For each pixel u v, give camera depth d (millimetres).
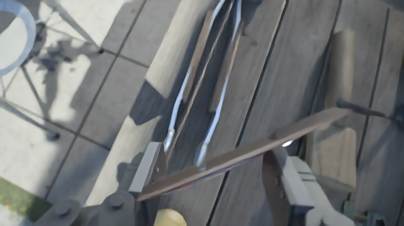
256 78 351
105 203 77
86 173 927
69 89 1011
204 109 342
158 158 103
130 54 1039
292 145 325
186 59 360
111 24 1077
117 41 1056
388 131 326
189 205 312
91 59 1040
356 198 307
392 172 312
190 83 324
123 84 1007
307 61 353
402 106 326
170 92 349
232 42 336
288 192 72
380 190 308
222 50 363
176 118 340
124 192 81
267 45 362
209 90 349
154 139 334
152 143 111
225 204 310
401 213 300
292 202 68
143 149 331
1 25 732
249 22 373
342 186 263
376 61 350
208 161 64
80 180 921
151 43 1048
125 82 1009
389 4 1057
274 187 85
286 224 71
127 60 1034
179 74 355
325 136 287
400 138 323
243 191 313
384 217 299
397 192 306
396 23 365
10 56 710
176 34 371
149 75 356
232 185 316
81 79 1020
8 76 1036
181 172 65
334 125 294
